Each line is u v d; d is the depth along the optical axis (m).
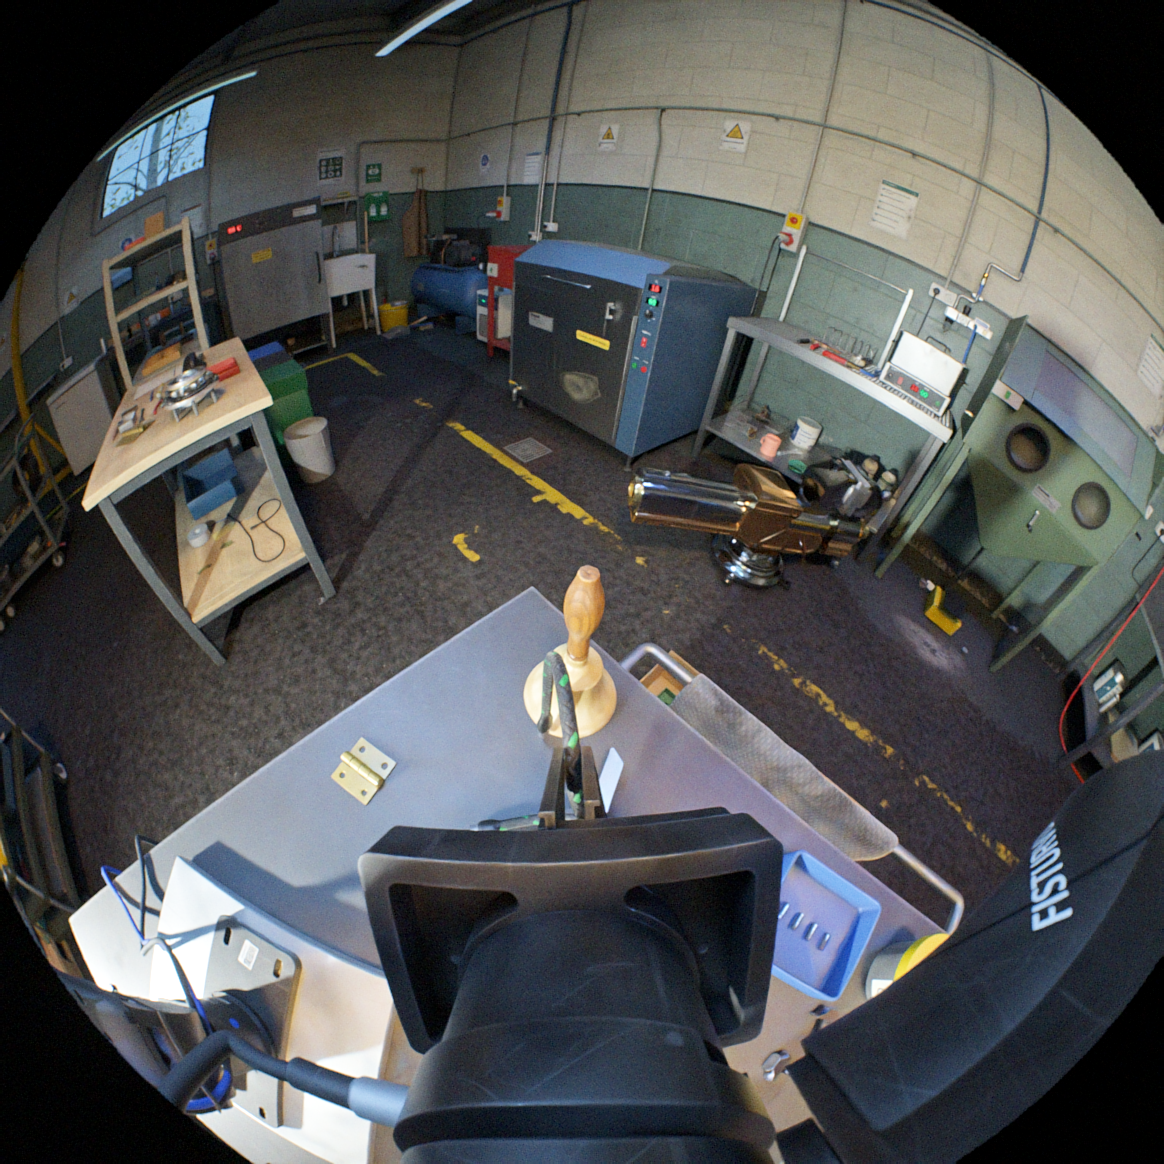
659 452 2.360
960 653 1.647
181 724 0.917
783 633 1.570
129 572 1.219
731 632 1.537
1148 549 0.939
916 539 2.155
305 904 0.204
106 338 1.426
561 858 0.080
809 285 1.847
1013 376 1.005
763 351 2.220
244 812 0.233
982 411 1.178
